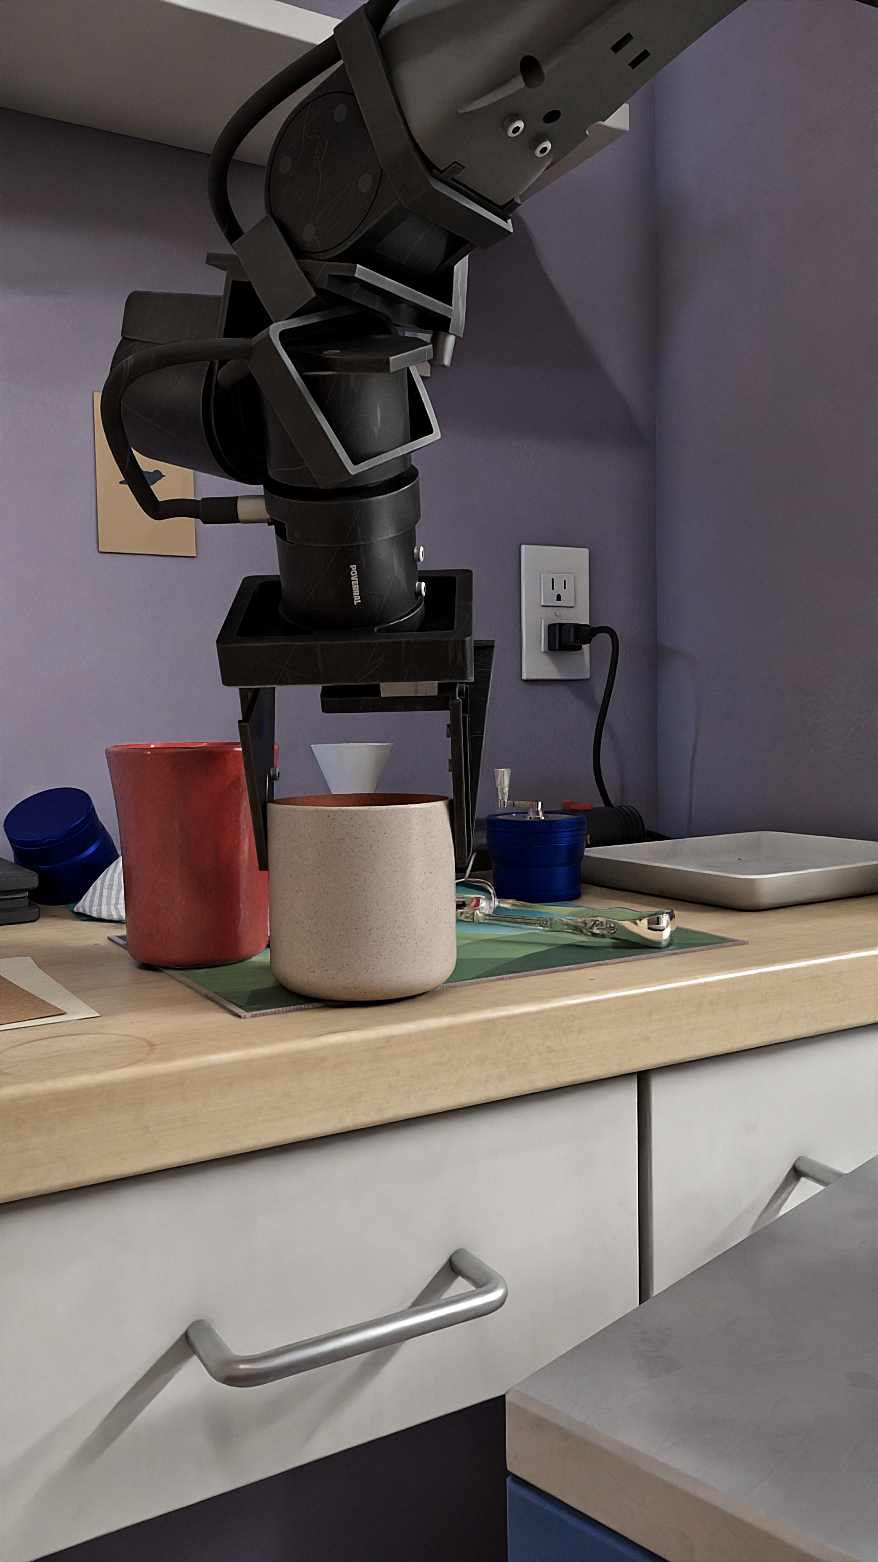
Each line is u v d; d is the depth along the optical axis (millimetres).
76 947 626
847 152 897
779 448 966
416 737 985
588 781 1073
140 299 482
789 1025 564
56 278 831
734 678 1021
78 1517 421
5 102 800
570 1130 519
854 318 897
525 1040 490
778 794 983
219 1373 411
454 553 996
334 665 472
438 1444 1026
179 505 478
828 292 917
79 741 852
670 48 390
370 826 479
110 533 855
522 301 1017
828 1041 594
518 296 1015
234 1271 445
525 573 1025
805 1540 179
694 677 1063
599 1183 528
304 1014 480
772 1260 266
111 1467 426
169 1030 459
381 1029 459
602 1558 204
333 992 486
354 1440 473
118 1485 427
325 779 947
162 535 873
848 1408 210
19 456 824
